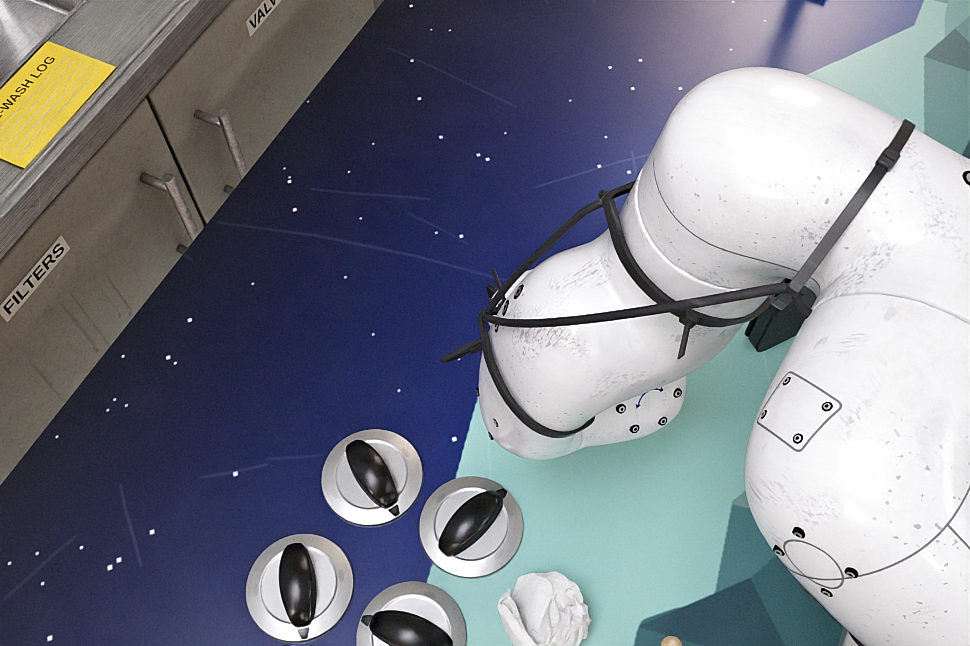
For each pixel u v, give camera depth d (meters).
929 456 0.301
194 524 0.694
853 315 0.334
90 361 1.015
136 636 0.655
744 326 0.774
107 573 0.677
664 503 0.701
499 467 0.715
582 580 0.673
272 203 0.836
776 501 0.319
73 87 0.849
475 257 0.808
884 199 0.343
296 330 0.773
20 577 0.675
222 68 1.027
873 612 0.317
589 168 0.854
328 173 0.852
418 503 0.701
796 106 0.356
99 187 0.918
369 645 0.645
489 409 0.555
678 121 0.374
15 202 0.790
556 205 0.834
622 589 0.670
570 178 0.849
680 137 0.370
